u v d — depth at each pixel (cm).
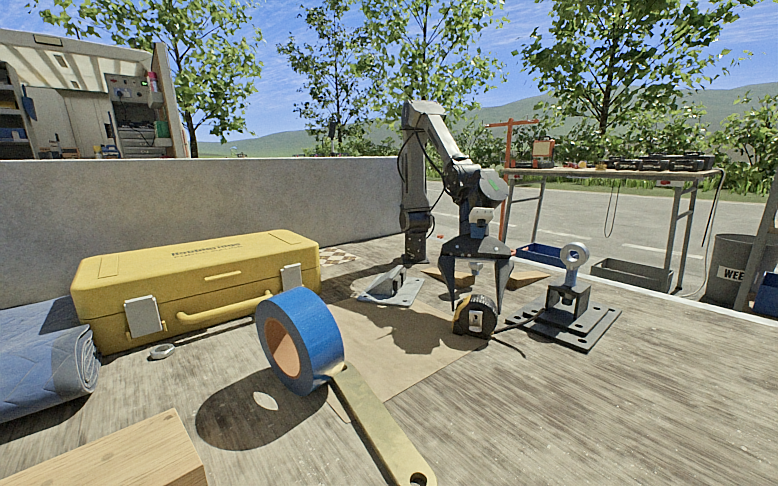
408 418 38.3
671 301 68.0
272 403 40.9
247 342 54.5
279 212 99.3
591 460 32.8
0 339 47.0
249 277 62.1
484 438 35.5
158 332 54.5
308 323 37.6
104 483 26.3
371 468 32.2
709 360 48.4
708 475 31.1
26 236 67.2
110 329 50.4
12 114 304.9
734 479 30.7
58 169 68.0
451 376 45.5
